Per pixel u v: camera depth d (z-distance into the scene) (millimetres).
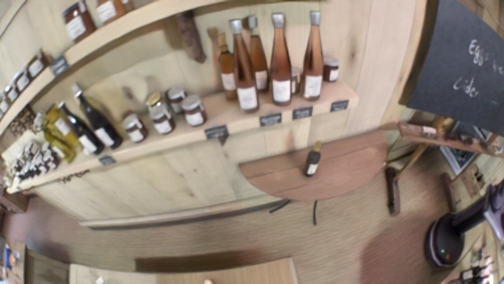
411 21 569
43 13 283
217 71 730
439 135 947
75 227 1923
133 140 698
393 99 1012
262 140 1108
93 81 611
